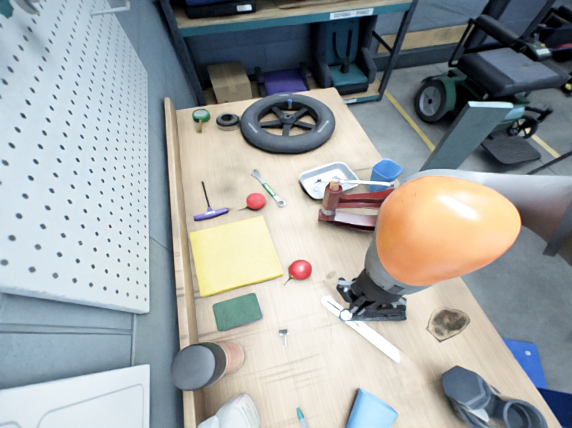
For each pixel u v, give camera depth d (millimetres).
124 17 759
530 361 1189
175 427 427
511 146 1777
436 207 242
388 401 492
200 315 576
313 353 535
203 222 703
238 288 608
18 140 257
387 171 721
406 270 304
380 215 322
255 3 1443
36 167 269
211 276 607
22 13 315
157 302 479
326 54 2043
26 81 290
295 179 780
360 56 2067
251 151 843
